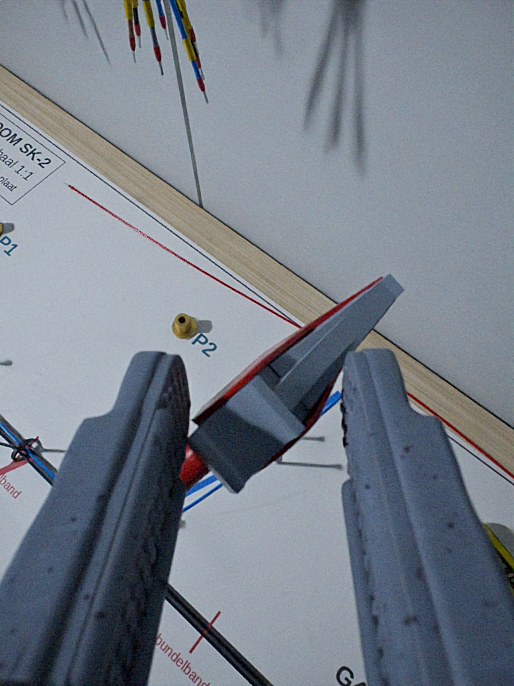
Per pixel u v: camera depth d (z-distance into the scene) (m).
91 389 0.425
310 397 0.112
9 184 0.511
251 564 0.373
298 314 0.457
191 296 0.462
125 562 0.066
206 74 0.335
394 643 0.056
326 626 0.357
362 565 0.085
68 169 0.520
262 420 0.103
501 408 0.413
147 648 0.076
